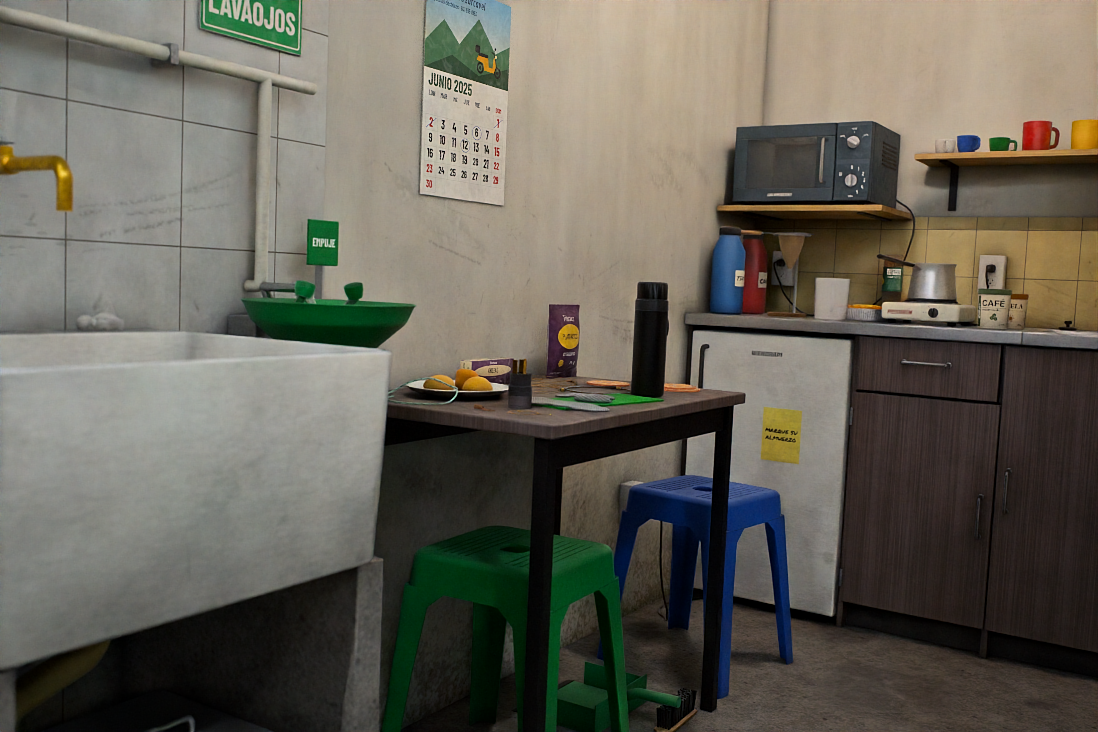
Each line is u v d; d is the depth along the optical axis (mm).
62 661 1255
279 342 1482
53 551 989
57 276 1518
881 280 3496
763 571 3195
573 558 1985
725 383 3237
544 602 1773
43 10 1469
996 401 2812
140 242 1628
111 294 1593
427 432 2190
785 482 3144
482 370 2273
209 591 1152
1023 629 2799
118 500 1041
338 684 1394
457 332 2330
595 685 2547
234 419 1152
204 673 1543
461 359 2350
